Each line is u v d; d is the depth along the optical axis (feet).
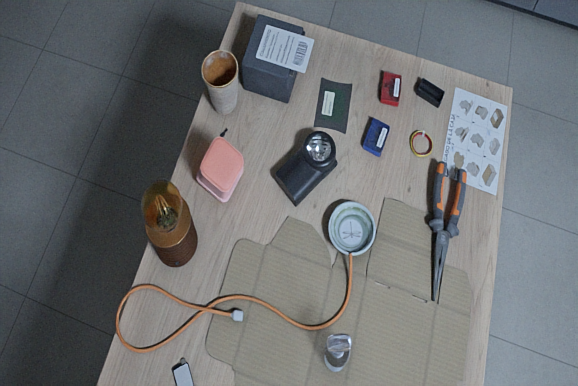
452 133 3.591
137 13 7.253
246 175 3.482
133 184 6.254
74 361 5.477
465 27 7.122
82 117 6.618
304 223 3.340
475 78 3.766
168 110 6.643
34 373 5.430
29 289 5.774
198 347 3.062
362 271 3.218
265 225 3.347
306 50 3.552
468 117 3.639
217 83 3.638
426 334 3.069
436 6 7.263
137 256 5.913
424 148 3.550
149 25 7.169
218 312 3.095
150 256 3.275
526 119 6.561
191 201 3.414
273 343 3.058
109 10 7.282
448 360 3.011
